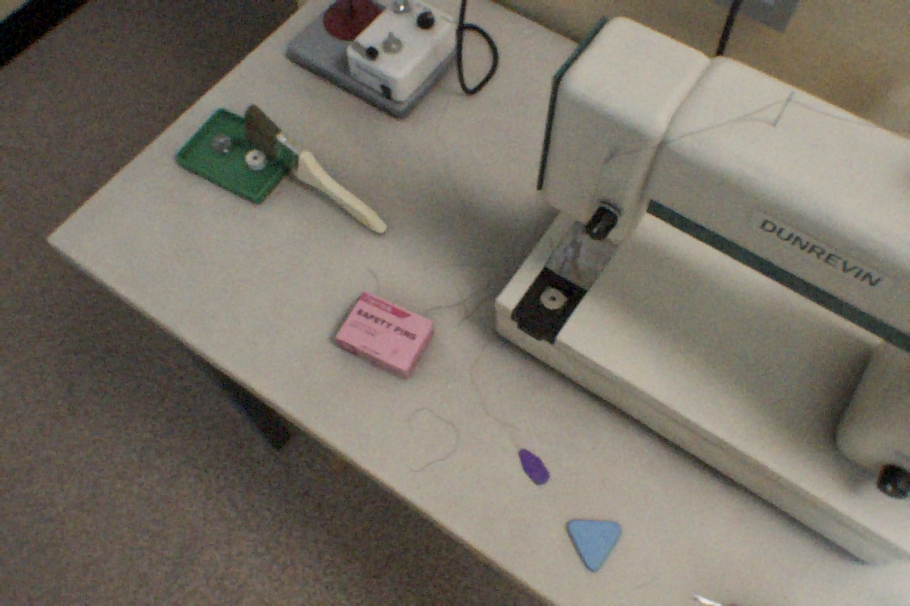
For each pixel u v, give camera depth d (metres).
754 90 0.446
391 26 0.800
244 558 1.336
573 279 0.644
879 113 0.738
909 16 0.650
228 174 0.784
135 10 1.965
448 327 0.706
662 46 0.463
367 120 0.821
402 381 0.681
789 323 0.625
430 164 0.793
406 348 0.670
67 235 0.752
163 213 0.765
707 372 0.605
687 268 0.649
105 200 0.772
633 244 0.660
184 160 0.776
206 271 0.733
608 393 0.642
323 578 1.321
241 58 1.888
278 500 1.383
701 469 0.644
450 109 0.828
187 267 0.735
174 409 1.463
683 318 0.627
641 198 0.498
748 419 0.587
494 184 0.781
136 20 1.949
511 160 0.796
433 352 0.694
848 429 0.546
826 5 0.686
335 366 0.688
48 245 1.635
